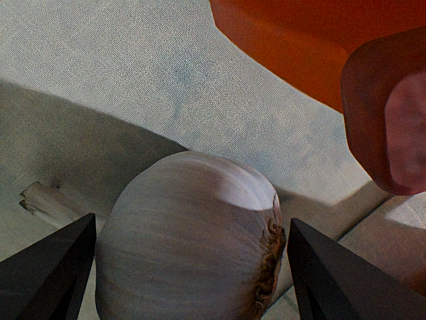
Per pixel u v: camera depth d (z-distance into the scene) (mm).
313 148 163
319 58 53
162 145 165
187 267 122
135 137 165
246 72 153
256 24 65
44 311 114
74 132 165
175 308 122
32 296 107
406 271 178
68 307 130
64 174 172
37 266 119
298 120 159
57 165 171
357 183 167
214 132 162
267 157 165
